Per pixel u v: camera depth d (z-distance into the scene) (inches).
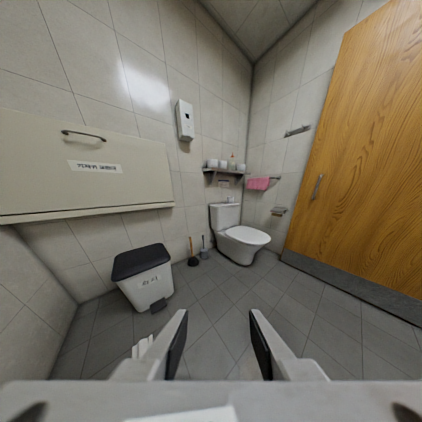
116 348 23.15
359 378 19.45
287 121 39.23
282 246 52.37
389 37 20.81
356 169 27.52
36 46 18.07
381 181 25.25
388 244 26.64
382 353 22.34
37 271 23.44
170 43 27.39
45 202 20.77
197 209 47.15
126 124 26.90
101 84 23.00
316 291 35.59
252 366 20.76
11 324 17.15
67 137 20.14
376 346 23.32
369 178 26.39
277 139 42.99
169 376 2.04
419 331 25.71
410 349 22.88
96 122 24.05
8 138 16.98
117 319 28.23
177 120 32.60
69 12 18.87
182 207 42.59
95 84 22.55
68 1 18.55
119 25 22.22
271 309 30.41
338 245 33.63
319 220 35.66
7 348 15.98
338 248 33.80
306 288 36.65
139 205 30.44
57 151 19.94
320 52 30.05
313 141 32.21
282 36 34.90
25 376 16.85
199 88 34.15
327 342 23.94
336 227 32.97
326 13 27.86
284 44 35.00
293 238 43.26
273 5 28.98
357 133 26.12
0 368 14.82
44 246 24.75
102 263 32.28
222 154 46.61
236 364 21.02
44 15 17.75
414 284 25.28
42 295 22.90
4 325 16.40
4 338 16.00
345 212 30.79
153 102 28.69
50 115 20.58
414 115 20.82
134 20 23.14
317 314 29.19
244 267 46.27
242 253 43.85
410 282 25.61
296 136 38.35
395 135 22.69
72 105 21.66
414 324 26.62
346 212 30.65
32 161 18.75
